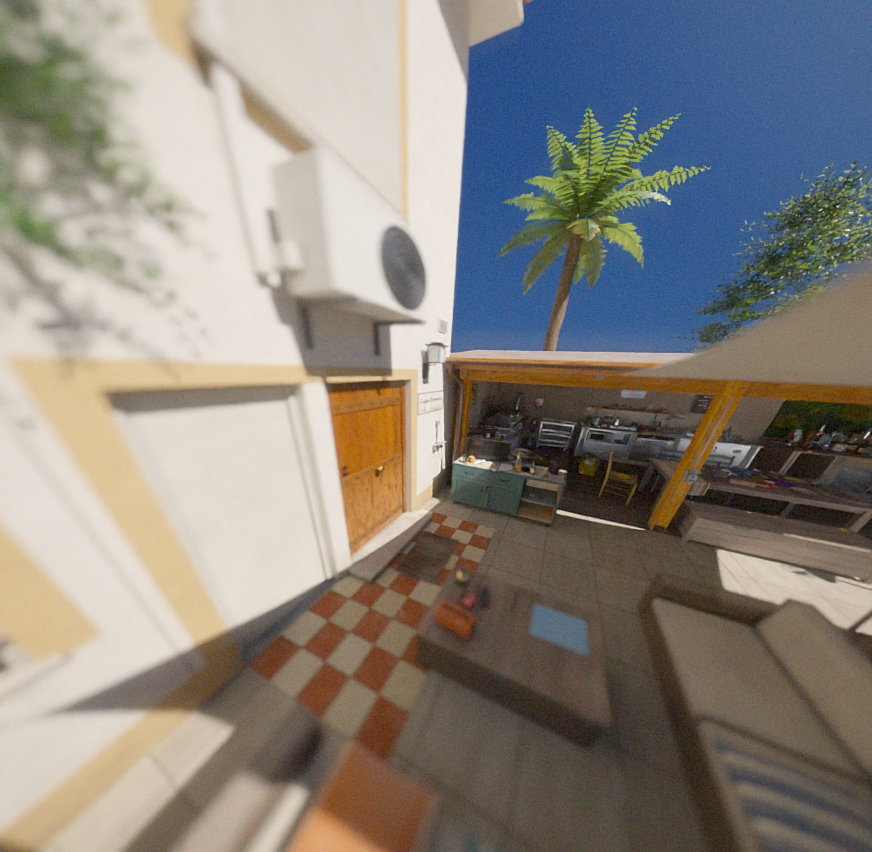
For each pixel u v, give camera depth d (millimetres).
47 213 652
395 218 1246
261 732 1223
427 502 3386
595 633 1434
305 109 1089
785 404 4477
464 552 2490
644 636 1760
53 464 747
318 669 1485
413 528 2738
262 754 866
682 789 1111
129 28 694
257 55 917
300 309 1277
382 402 2161
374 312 1463
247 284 1067
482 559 2409
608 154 5271
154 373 884
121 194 744
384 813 779
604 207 6034
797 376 1423
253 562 1487
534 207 6734
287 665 1498
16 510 711
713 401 2414
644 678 1514
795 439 4203
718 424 2369
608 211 6112
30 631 777
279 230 1046
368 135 1383
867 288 443
